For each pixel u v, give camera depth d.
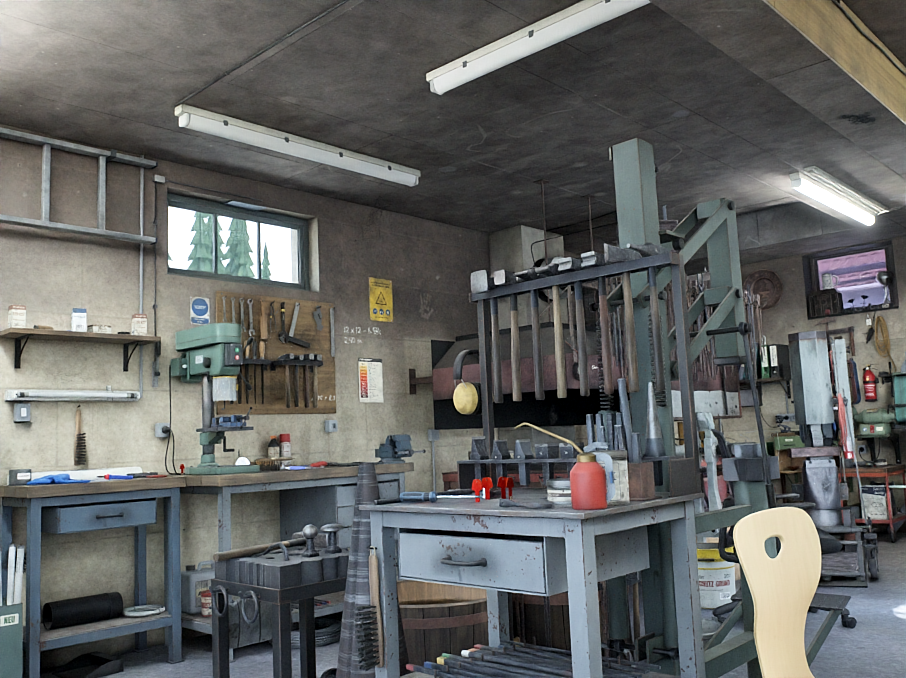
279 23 3.184
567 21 3.154
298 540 2.800
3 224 3.973
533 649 2.202
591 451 1.885
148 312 4.469
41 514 3.742
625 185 2.431
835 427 5.380
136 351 4.395
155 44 3.300
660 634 2.269
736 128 4.529
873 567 5.123
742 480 2.762
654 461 1.995
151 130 4.192
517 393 2.394
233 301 4.820
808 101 3.380
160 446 4.432
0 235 3.957
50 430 4.026
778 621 1.758
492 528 1.849
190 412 4.583
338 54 3.466
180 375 4.471
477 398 2.511
